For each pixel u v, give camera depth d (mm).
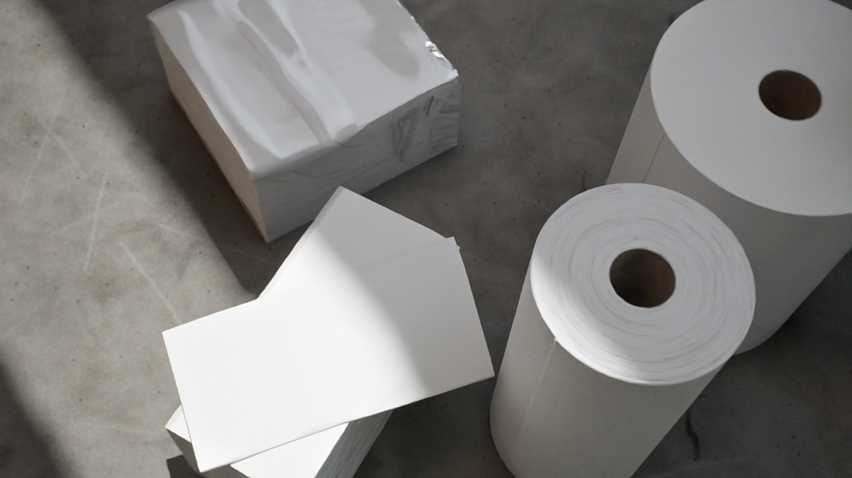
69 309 877
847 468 829
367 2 915
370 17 907
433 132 928
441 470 818
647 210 617
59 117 974
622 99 1004
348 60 880
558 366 596
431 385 740
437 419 839
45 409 833
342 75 871
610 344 573
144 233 915
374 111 858
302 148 831
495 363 864
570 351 570
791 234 669
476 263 911
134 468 811
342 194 797
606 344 573
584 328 577
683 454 831
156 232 916
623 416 614
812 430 844
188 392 711
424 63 888
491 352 869
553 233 607
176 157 956
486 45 1033
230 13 902
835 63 708
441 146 958
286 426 697
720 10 727
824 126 681
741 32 718
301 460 690
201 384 714
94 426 827
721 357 571
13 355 855
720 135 674
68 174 943
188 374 718
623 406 598
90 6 1041
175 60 882
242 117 836
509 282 902
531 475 784
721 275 597
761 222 664
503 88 1007
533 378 647
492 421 817
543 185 953
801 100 718
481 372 761
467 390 852
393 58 887
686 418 846
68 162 949
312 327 735
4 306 876
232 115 836
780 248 688
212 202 933
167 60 926
